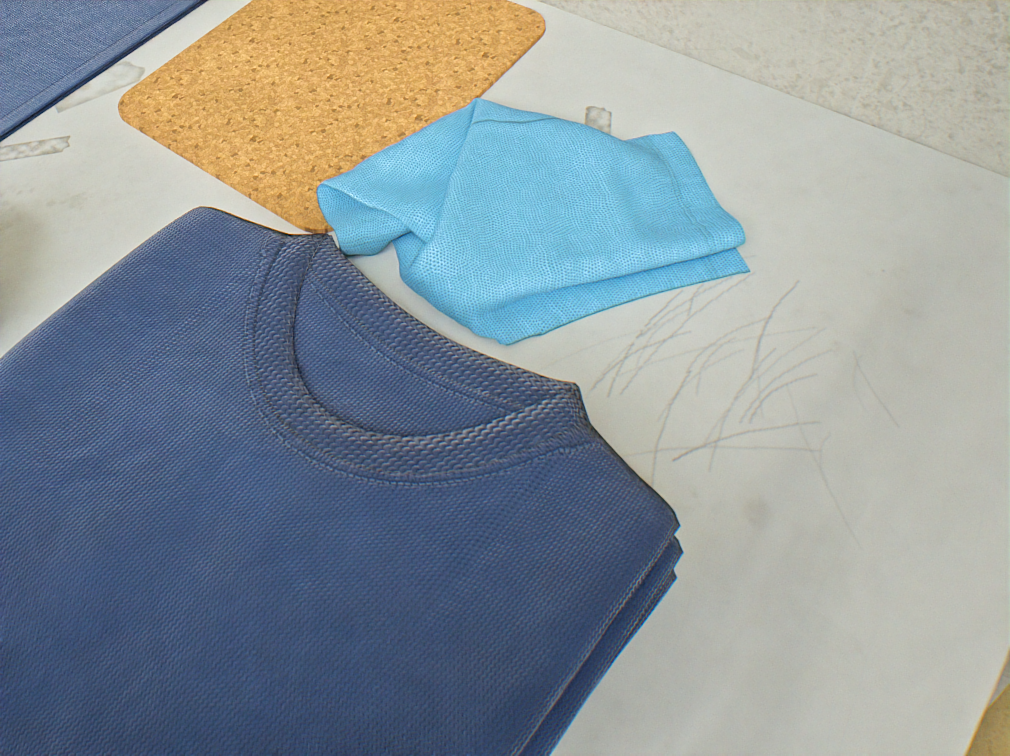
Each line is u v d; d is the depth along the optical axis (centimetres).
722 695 36.2
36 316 57.6
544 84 66.2
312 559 38.0
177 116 69.3
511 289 51.4
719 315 49.9
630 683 37.2
